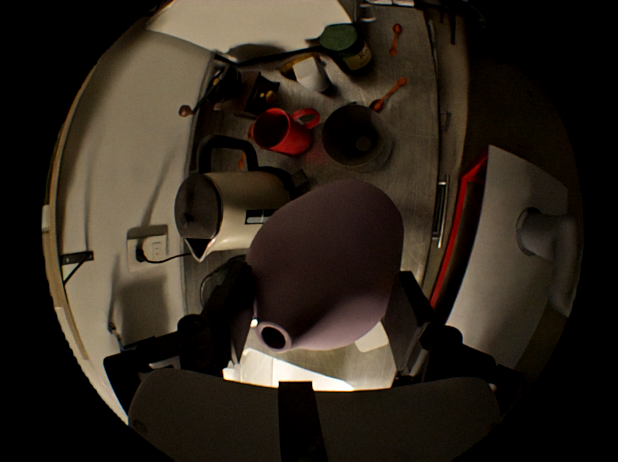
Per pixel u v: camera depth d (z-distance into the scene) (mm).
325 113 515
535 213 421
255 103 521
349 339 120
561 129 670
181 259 597
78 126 237
